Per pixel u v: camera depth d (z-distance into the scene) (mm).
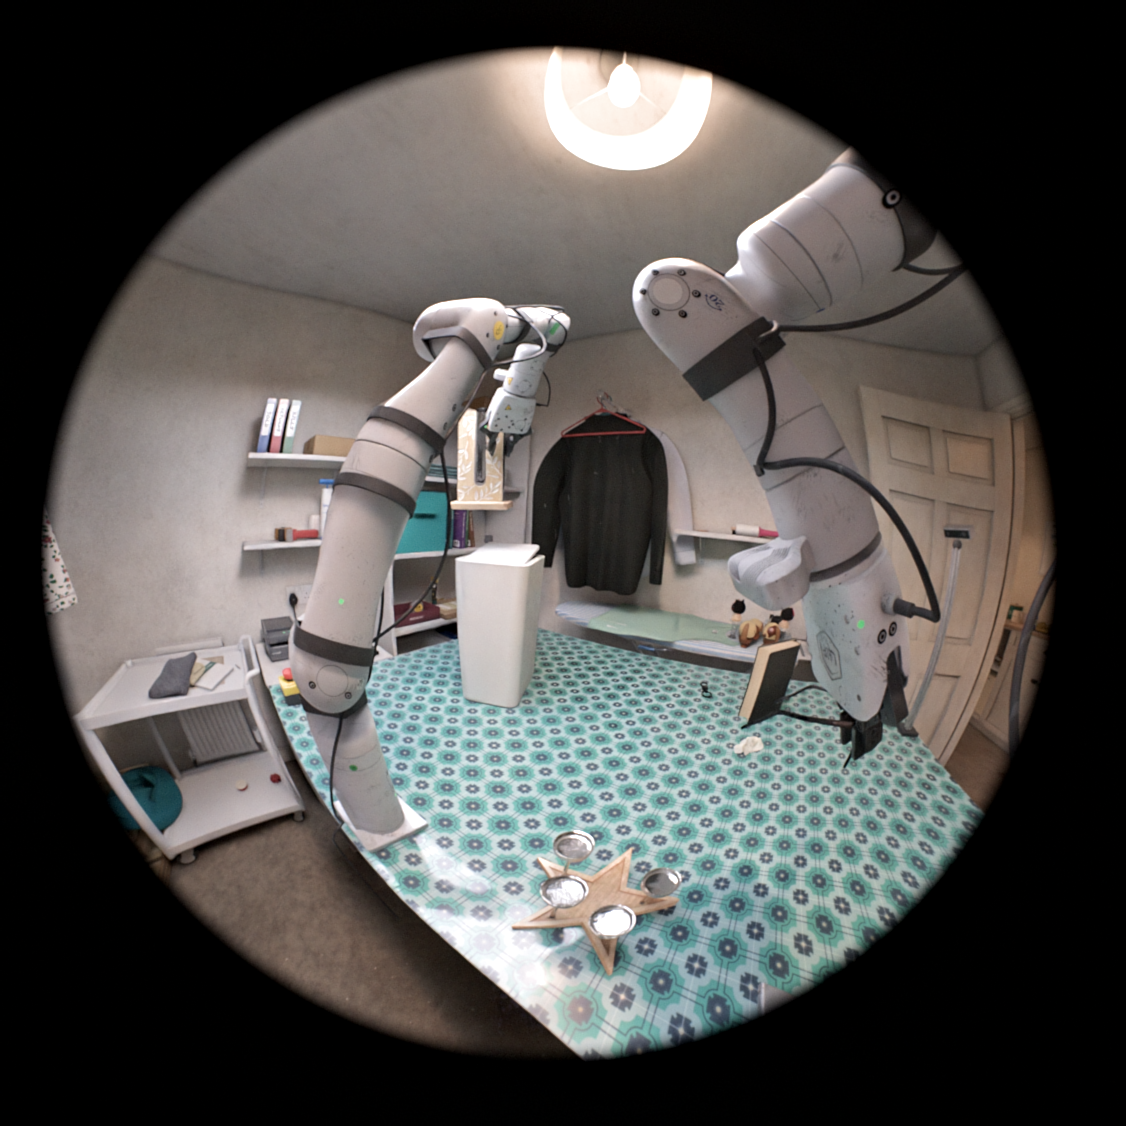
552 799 441
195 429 594
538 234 763
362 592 269
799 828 245
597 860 296
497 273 1041
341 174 280
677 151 204
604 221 654
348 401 1265
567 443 1522
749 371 124
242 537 913
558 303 1314
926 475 570
